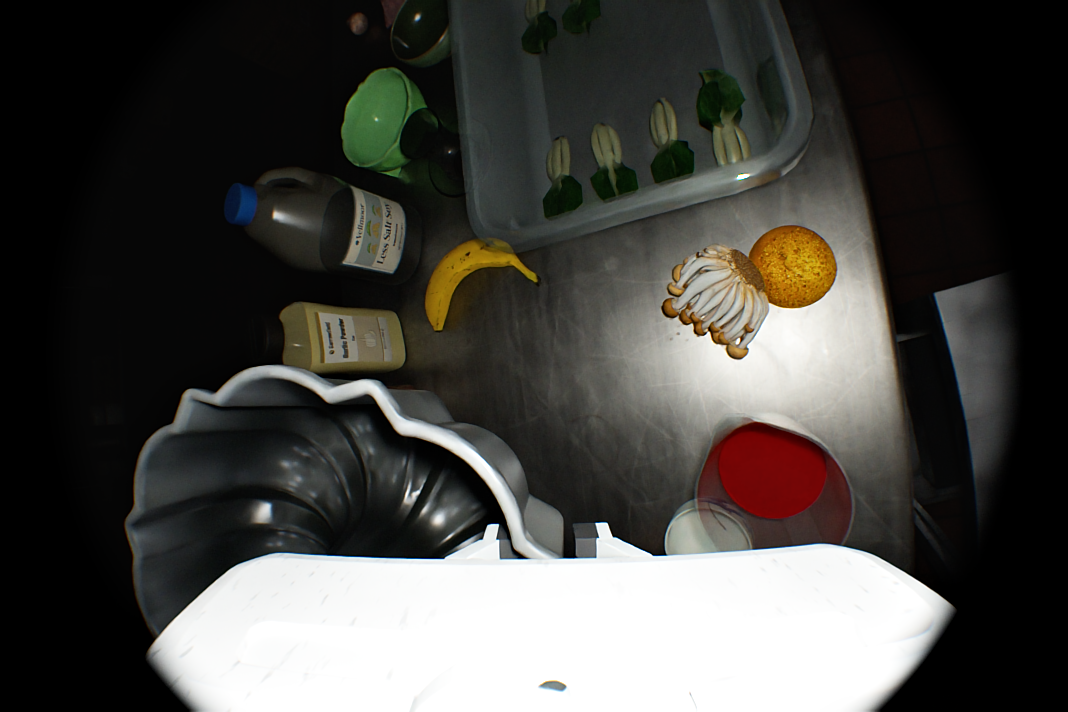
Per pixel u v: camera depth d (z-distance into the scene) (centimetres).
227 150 271.8
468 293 56.0
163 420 329.3
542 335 50.6
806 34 36.4
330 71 214.4
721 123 38.5
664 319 43.7
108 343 332.3
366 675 8.3
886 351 34.2
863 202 34.9
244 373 17.4
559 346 49.6
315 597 10.7
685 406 42.8
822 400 36.8
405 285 61.5
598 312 47.2
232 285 262.6
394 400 16.4
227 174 270.2
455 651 9.2
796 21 36.7
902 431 33.6
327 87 215.2
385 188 63.6
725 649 8.9
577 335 48.4
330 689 7.5
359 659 8.8
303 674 7.9
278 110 239.3
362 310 56.8
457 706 6.8
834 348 36.3
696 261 37.4
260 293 244.4
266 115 246.3
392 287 62.8
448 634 9.5
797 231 35.4
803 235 34.9
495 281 53.9
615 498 46.3
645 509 44.7
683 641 9.3
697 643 9.2
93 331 359.6
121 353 332.0
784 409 38.4
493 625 9.8
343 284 68.3
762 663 6.7
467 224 56.0
